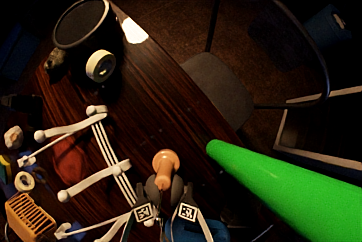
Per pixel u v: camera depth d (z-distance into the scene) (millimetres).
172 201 136
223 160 149
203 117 235
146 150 231
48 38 895
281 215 52
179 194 139
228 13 987
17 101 146
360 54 967
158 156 214
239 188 213
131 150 230
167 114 232
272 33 283
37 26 867
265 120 1028
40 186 220
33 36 765
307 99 762
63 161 223
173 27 968
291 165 68
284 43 276
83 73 221
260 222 249
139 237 236
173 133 233
